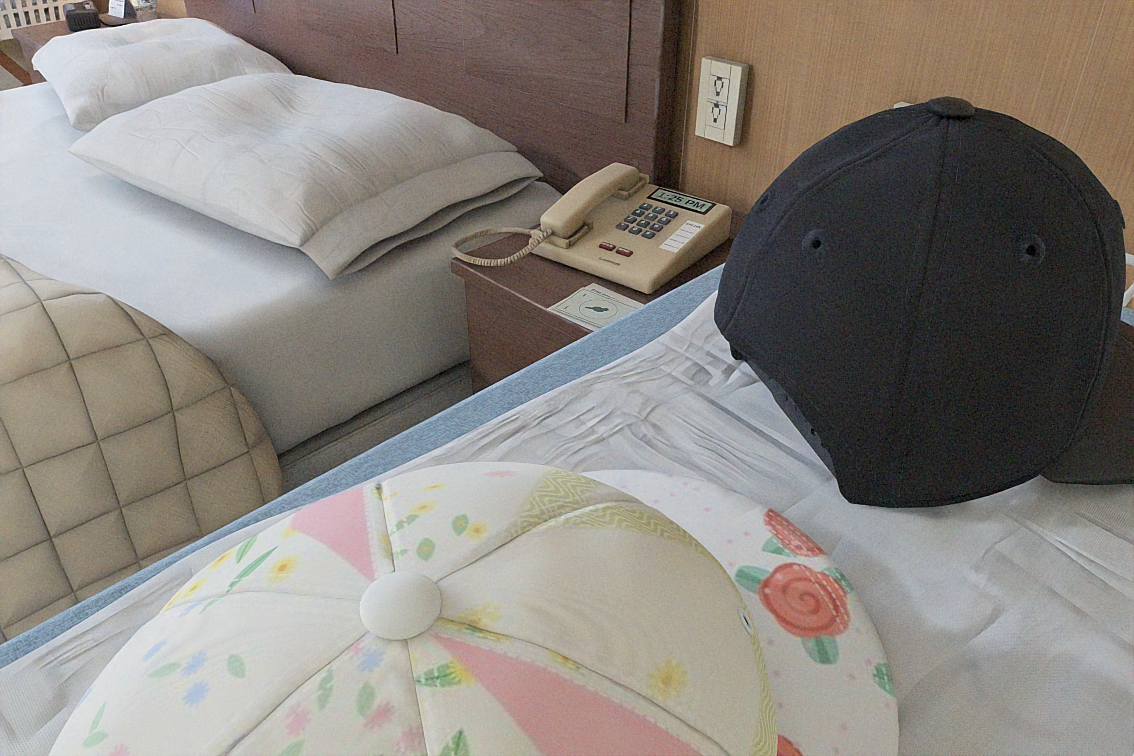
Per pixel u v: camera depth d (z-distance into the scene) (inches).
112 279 44.75
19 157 61.16
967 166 12.20
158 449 37.73
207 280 44.75
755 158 47.54
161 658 7.18
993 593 12.54
